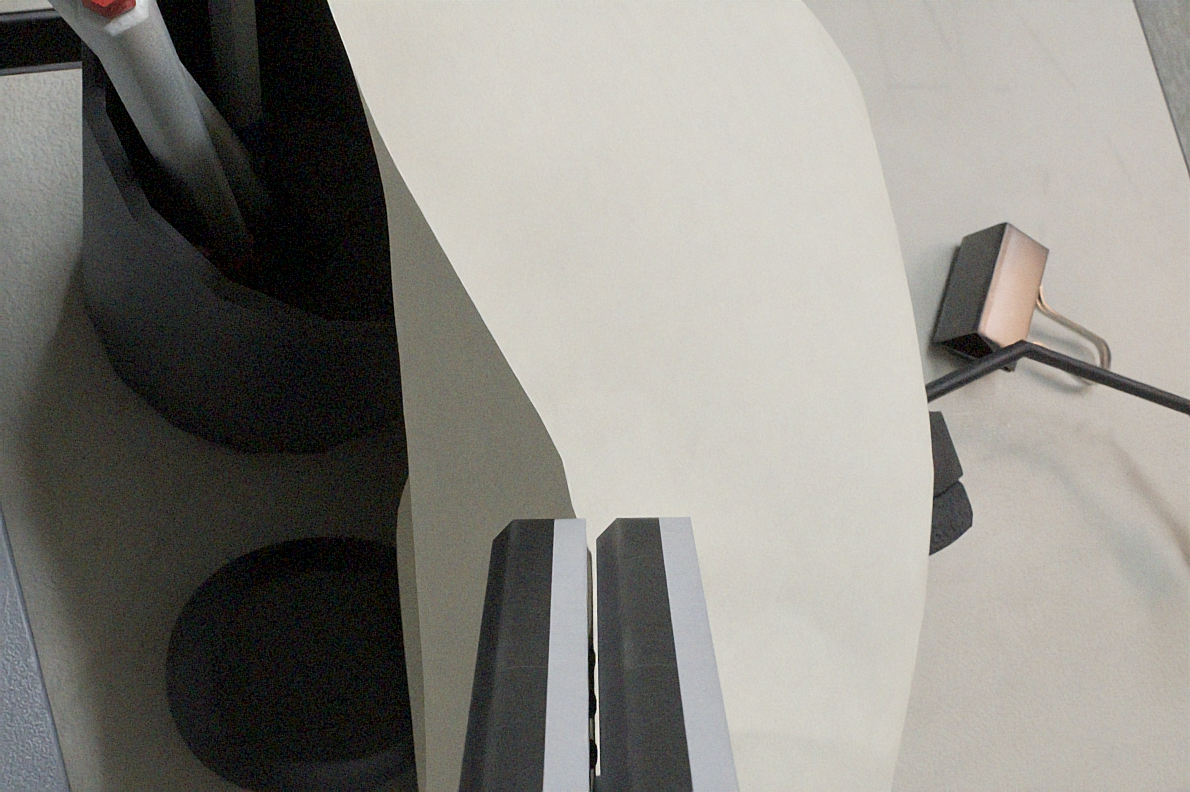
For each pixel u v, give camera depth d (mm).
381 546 259
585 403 204
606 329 204
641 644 103
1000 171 356
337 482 280
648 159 207
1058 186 362
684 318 214
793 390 228
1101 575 343
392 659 249
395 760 248
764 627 229
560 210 193
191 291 184
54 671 255
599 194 198
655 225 208
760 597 228
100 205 195
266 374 208
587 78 199
